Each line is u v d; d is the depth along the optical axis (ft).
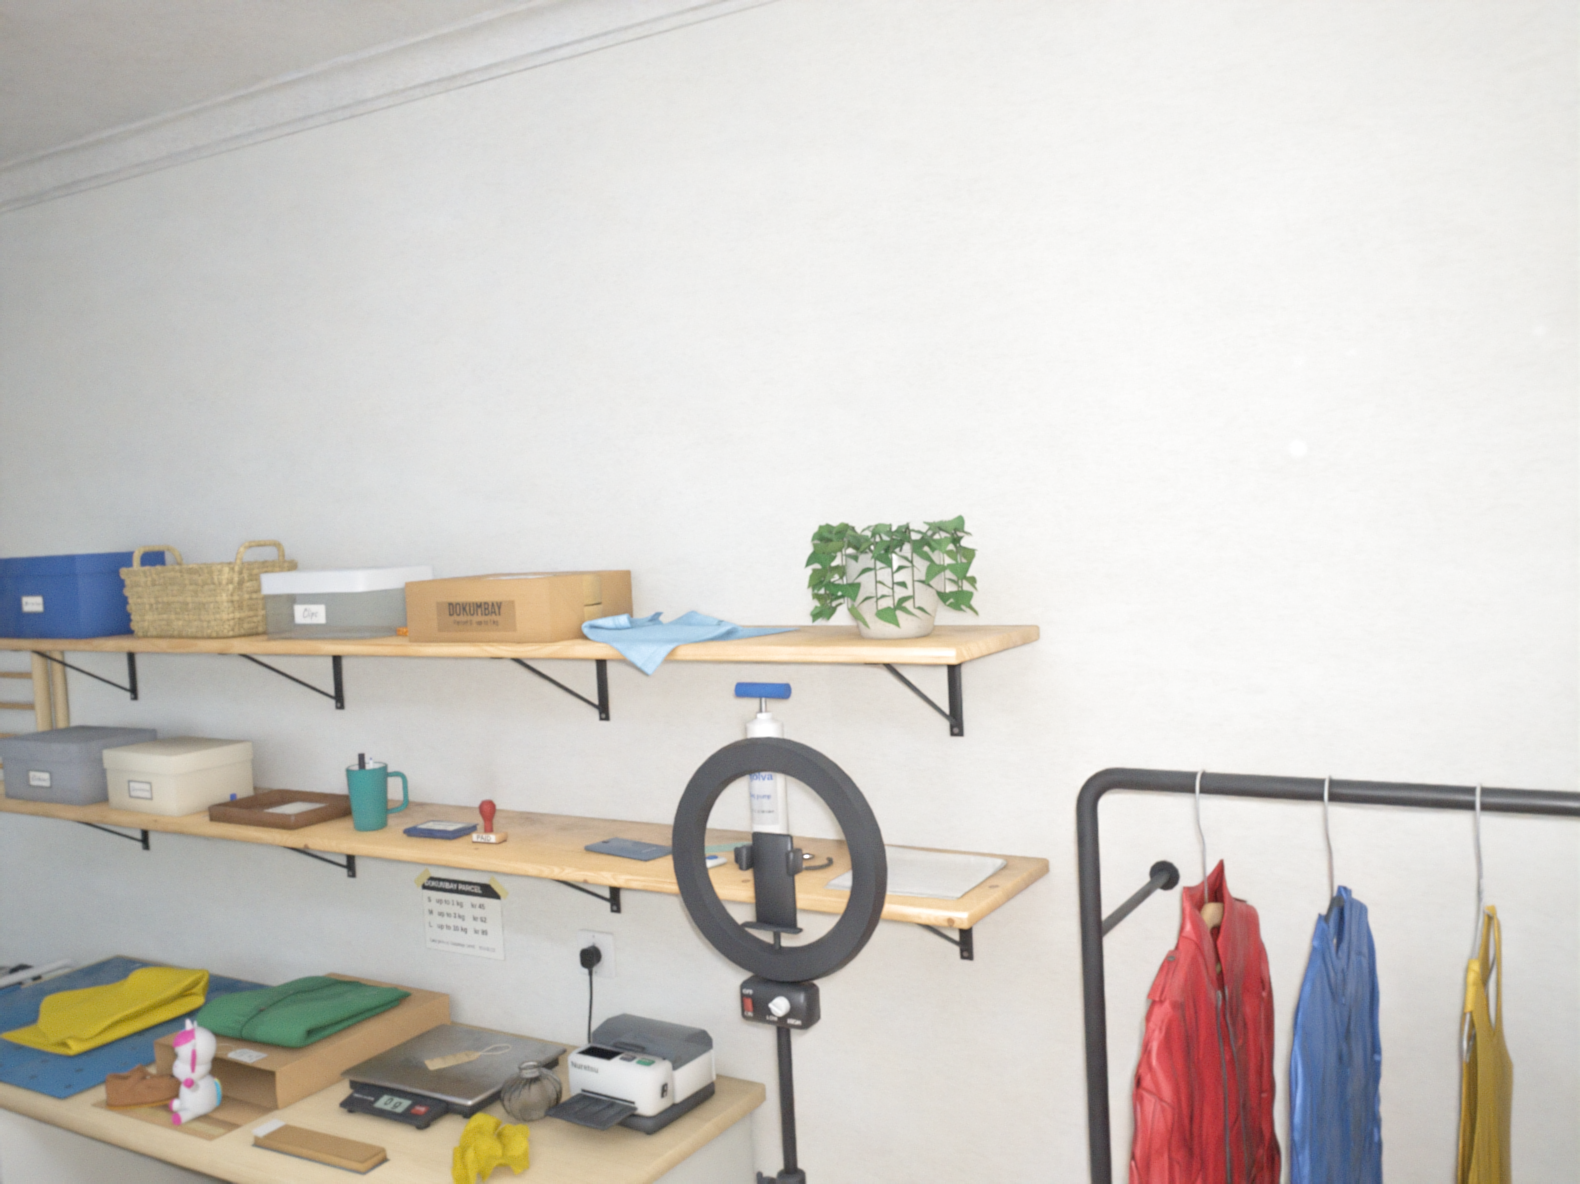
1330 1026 4.912
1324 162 5.877
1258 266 6.046
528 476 8.273
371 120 8.714
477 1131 6.982
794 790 7.478
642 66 7.629
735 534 7.548
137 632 8.937
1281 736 6.147
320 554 9.256
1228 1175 5.234
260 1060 7.829
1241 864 6.279
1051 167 6.488
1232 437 6.158
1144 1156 4.685
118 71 8.442
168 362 9.921
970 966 7.017
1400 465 5.814
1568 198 5.431
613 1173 6.738
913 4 6.781
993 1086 7.001
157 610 8.790
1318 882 6.112
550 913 8.446
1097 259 6.409
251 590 8.626
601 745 8.141
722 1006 7.833
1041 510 6.640
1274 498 6.085
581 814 8.260
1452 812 5.813
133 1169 9.078
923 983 7.162
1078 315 6.475
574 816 8.246
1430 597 5.794
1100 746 6.578
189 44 8.045
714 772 5.873
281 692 9.564
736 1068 7.816
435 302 8.552
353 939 9.376
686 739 7.821
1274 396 6.053
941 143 6.761
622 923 8.162
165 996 9.079
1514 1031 5.754
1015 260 6.613
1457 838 5.810
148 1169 9.169
